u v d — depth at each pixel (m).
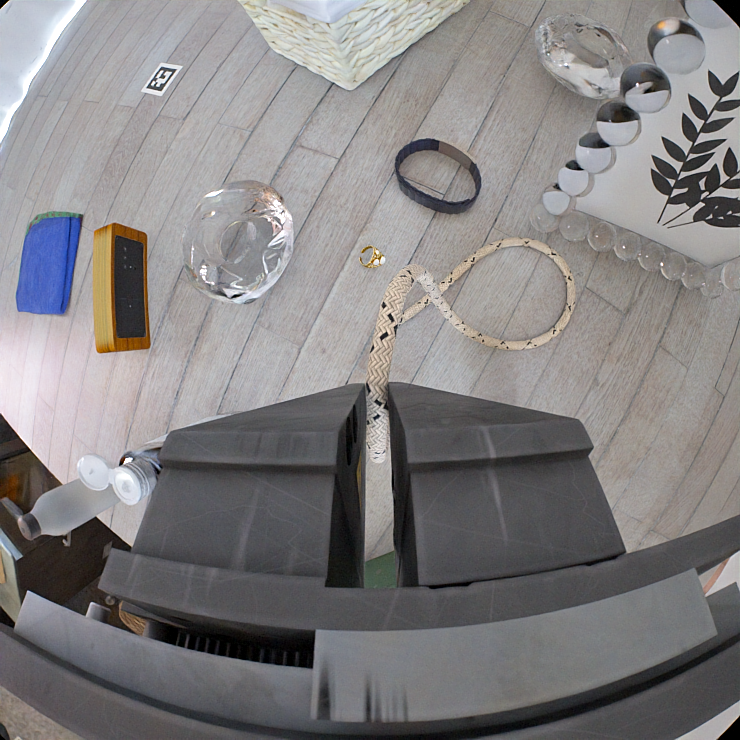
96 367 0.374
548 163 0.277
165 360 0.356
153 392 0.363
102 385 0.375
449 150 0.278
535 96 0.268
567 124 0.267
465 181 0.292
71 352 0.380
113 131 0.338
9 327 0.403
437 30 0.271
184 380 0.355
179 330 0.349
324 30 0.205
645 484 0.295
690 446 0.282
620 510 0.302
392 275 0.312
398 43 0.258
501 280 0.298
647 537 0.299
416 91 0.286
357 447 0.078
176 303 0.346
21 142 0.370
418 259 0.307
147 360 0.360
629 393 0.289
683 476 0.286
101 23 0.324
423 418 0.051
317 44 0.232
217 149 0.322
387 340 0.121
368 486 0.337
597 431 0.298
